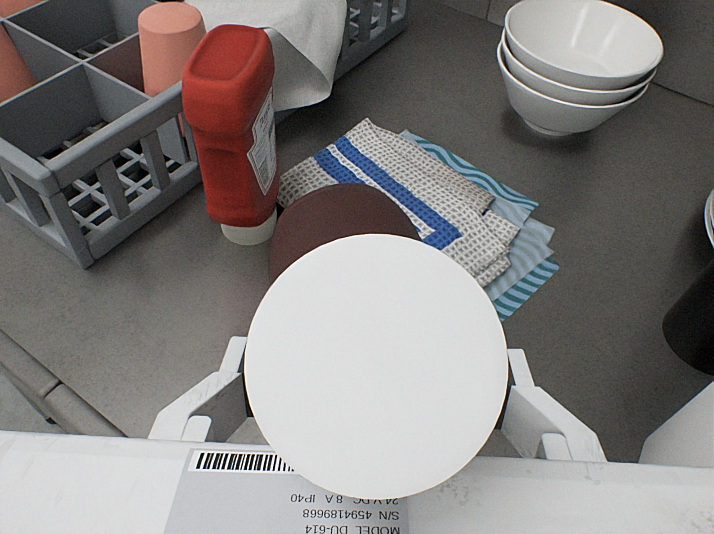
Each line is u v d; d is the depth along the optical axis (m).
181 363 0.410
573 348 0.434
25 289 0.443
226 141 0.375
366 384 0.084
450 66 0.671
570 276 0.478
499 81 0.656
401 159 0.520
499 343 0.085
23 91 0.479
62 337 0.418
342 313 0.085
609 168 0.569
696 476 0.119
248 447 0.124
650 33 0.550
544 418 0.143
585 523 0.109
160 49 0.486
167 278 0.457
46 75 0.568
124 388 0.396
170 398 0.393
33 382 0.389
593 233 0.511
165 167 0.477
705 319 0.391
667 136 0.607
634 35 0.565
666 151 0.590
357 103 0.616
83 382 0.397
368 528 0.107
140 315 0.434
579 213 0.526
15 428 1.297
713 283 0.381
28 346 0.412
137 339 0.420
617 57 0.579
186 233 0.488
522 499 0.113
